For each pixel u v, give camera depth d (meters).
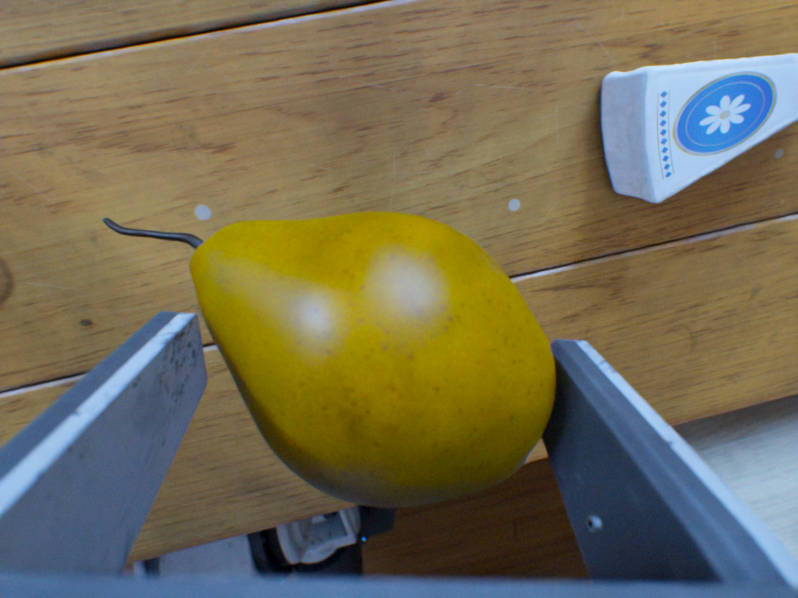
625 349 0.268
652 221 0.237
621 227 0.236
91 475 0.057
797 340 0.286
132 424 0.067
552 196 0.223
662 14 0.198
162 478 0.079
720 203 0.239
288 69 0.184
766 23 0.206
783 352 0.288
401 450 0.069
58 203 0.191
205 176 0.195
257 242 0.083
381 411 0.067
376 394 0.066
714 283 0.259
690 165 0.186
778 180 0.239
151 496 0.075
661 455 0.062
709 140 0.183
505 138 0.209
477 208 0.220
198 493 0.261
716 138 0.183
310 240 0.078
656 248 0.244
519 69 0.198
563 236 0.233
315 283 0.071
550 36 0.194
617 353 0.268
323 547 0.867
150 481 0.074
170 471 0.253
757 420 0.419
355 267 0.070
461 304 0.069
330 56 0.185
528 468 1.340
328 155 0.200
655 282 0.252
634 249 0.245
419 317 0.067
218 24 0.175
